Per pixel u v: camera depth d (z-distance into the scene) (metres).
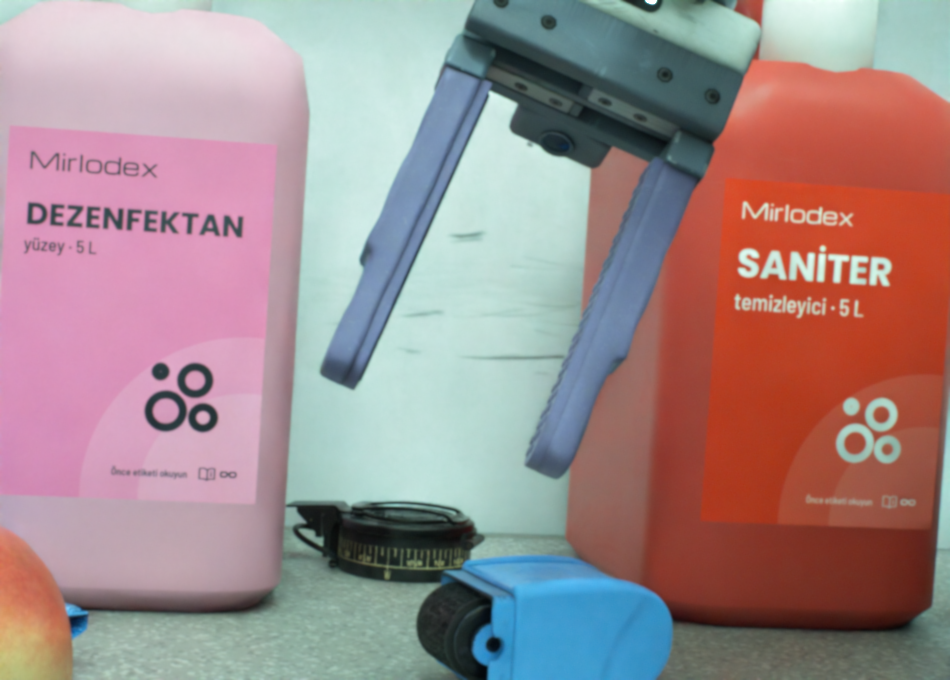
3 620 0.455
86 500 0.723
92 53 0.716
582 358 0.530
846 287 0.774
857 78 0.784
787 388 0.772
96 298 0.719
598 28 0.550
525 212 0.973
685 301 0.775
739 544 0.773
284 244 0.740
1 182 0.715
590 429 0.887
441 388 0.971
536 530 0.985
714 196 0.767
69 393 0.719
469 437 0.975
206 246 0.725
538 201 0.974
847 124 0.772
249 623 0.727
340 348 0.519
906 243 0.777
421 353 0.968
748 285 0.766
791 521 0.776
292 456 0.959
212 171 0.724
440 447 0.973
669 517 0.779
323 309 0.957
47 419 0.718
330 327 0.958
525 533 0.984
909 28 1.005
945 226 0.780
